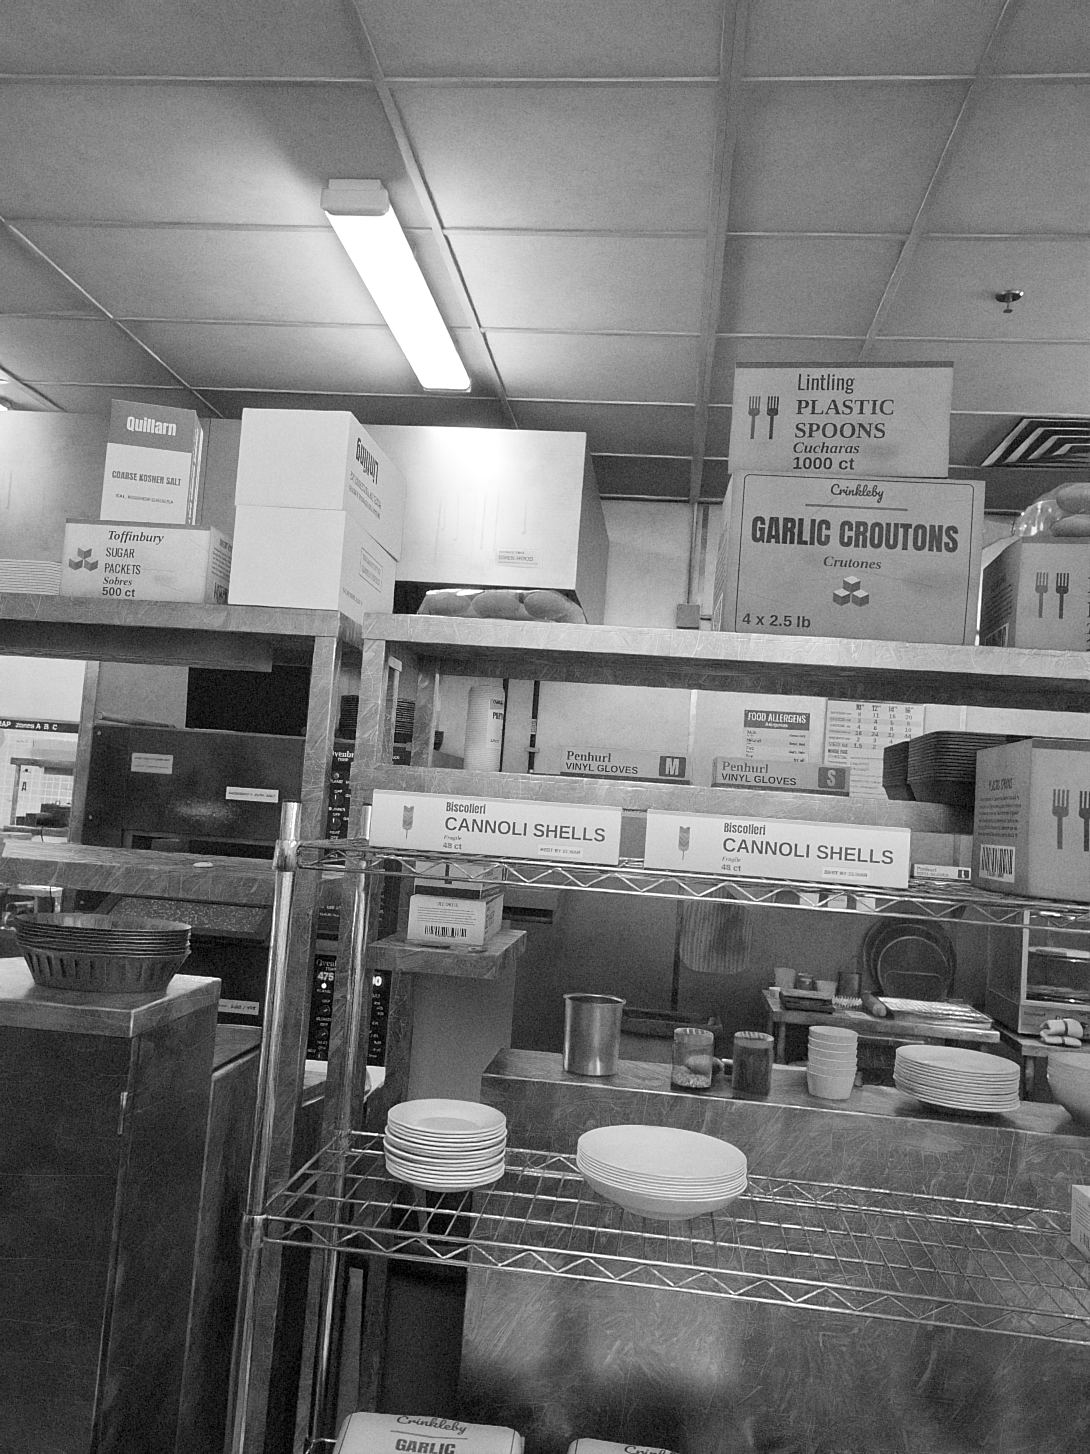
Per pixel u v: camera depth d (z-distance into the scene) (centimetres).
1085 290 311.8
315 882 187.7
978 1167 177.2
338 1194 179.0
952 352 356.6
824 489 190.6
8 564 224.8
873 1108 182.9
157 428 228.3
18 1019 144.1
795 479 191.1
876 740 526.3
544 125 254.3
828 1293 178.2
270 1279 183.8
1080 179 260.8
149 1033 147.9
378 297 330.0
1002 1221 176.3
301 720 430.4
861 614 188.5
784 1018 464.0
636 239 300.9
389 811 151.6
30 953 154.0
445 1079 228.7
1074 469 455.7
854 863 144.7
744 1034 190.6
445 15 221.7
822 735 529.8
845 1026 461.2
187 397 449.8
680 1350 180.0
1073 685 207.0
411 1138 153.4
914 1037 458.3
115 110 261.6
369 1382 221.7
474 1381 183.2
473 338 372.0
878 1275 177.6
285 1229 184.9
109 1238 142.2
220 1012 422.3
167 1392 161.9
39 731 802.7
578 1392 181.3
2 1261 143.4
